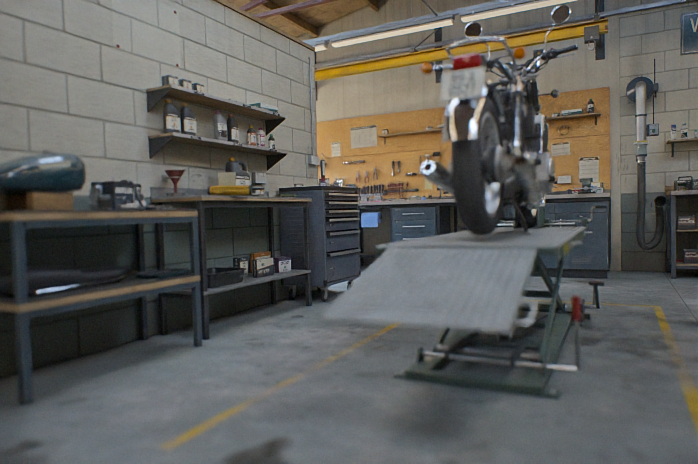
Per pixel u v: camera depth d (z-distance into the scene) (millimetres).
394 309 1674
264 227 4479
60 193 2504
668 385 2191
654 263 5956
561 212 5597
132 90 3273
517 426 1821
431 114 7039
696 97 5701
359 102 7560
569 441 1693
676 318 3474
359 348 2932
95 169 3033
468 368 2505
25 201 2563
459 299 1664
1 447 1768
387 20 7304
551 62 6356
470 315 1556
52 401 2207
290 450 1685
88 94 2997
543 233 2931
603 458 1572
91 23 3016
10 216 2151
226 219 4044
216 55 3958
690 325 3263
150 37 3398
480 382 2210
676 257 5855
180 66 3630
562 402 2034
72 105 2908
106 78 3102
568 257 5586
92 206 2834
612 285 5000
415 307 1663
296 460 1615
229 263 4072
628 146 6020
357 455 1637
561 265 3161
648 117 5916
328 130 7775
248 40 4304
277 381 2389
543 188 2892
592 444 1667
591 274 5545
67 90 2884
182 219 2965
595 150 6147
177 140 3490
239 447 1717
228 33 4083
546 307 3670
